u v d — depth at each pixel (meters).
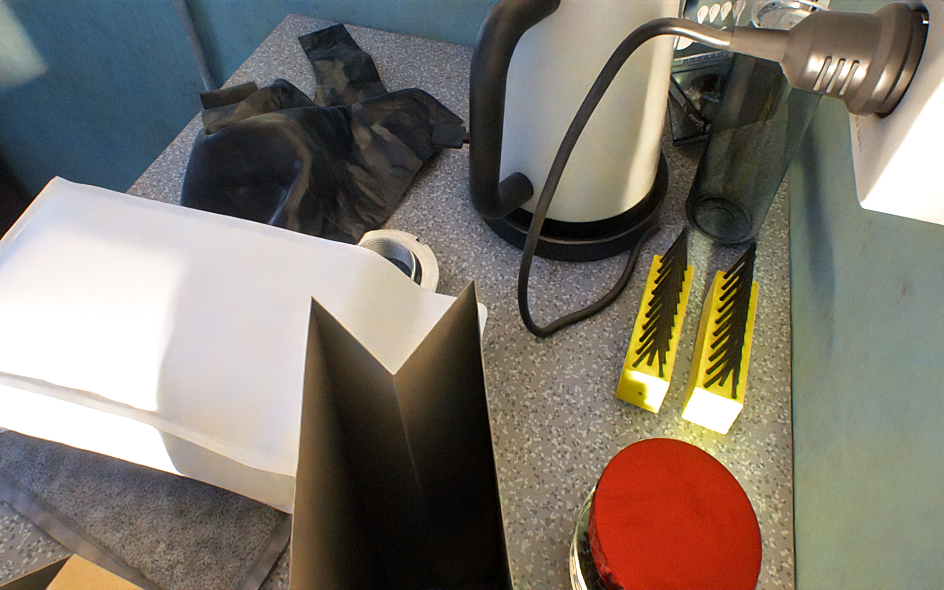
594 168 0.451
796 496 0.384
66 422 0.340
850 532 0.307
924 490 0.254
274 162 0.500
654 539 0.273
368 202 0.540
